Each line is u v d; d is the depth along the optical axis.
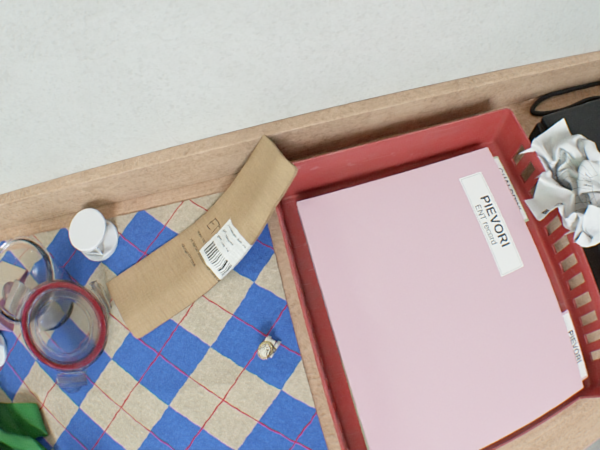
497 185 0.423
